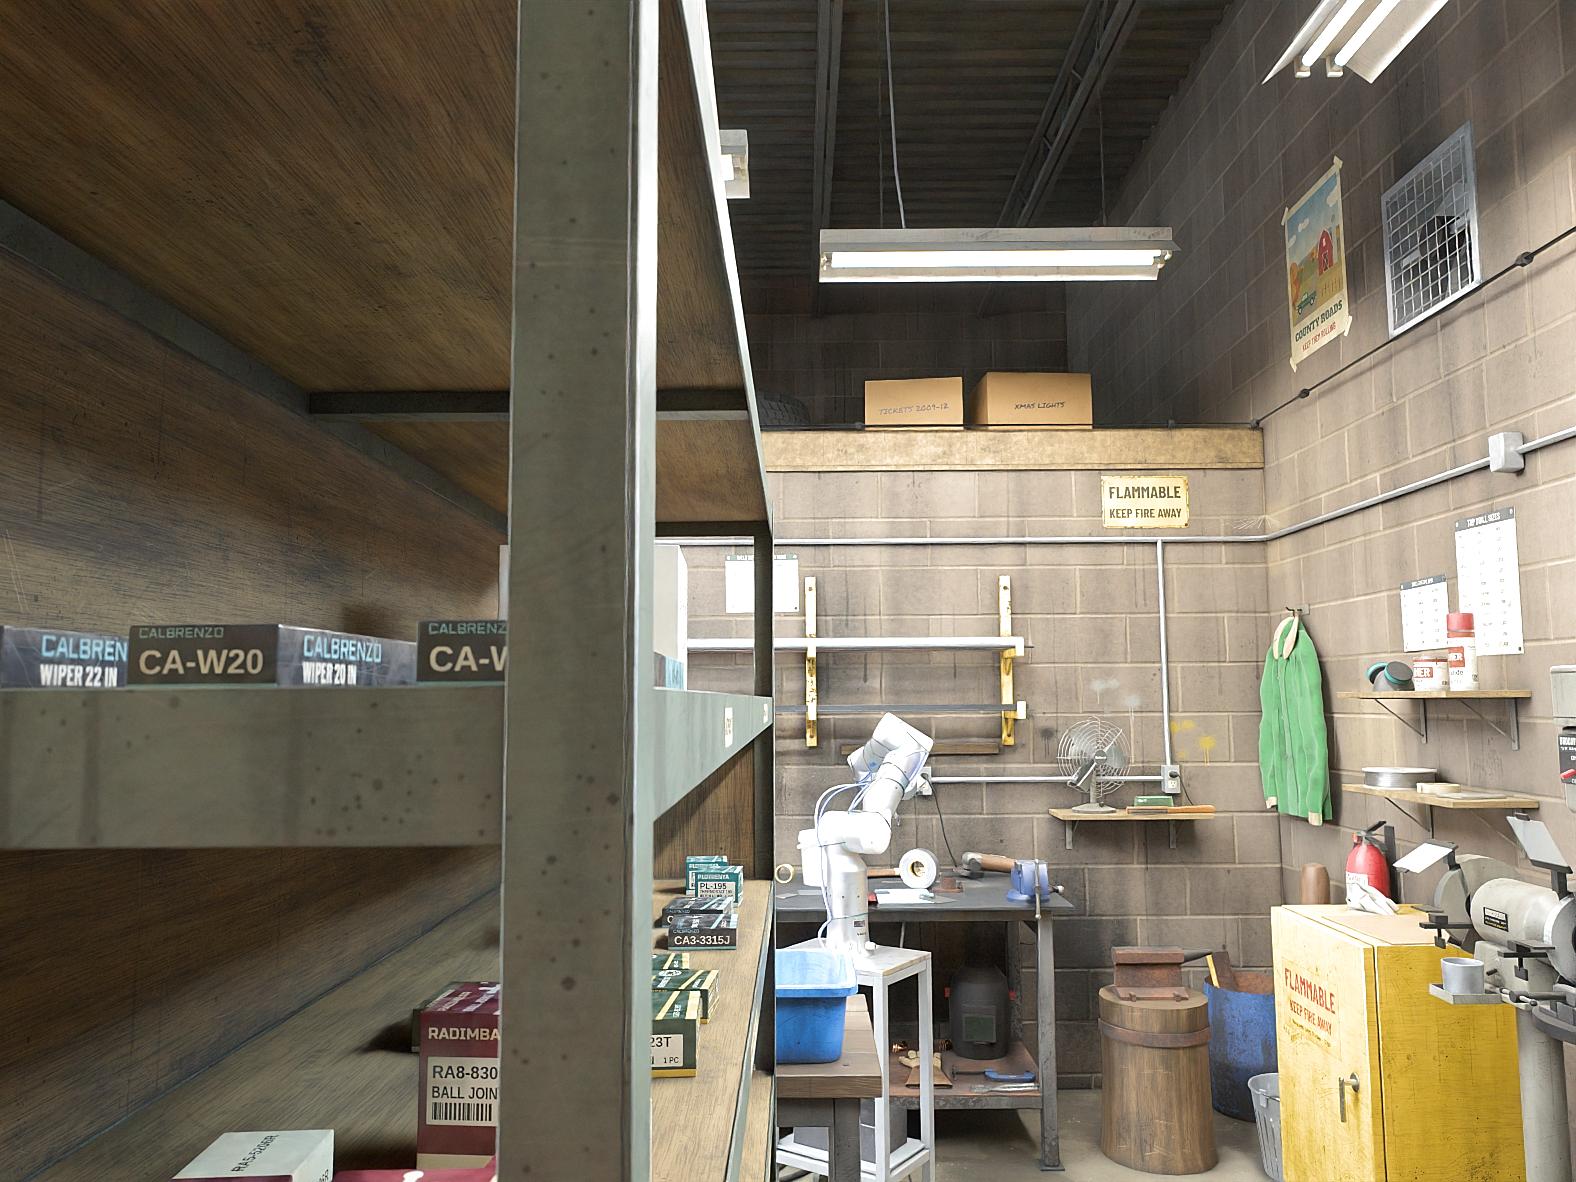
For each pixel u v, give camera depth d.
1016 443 4.732
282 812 0.325
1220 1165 3.754
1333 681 4.126
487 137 0.680
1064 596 4.683
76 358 0.851
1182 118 5.697
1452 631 3.112
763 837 2.088
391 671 0.568
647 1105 0.341
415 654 0.601
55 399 0.826
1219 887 4.564
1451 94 3.359
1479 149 3.223
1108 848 4.581
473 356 1.111
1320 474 4.218
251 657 0.452
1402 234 3.714
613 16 0.345
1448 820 3.400
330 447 1.312
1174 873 4.571
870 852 3.397
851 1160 2.086
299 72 0.609
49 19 0.560
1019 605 4.680
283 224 0.802
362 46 0.585
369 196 0.758
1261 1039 4.142
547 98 0.343
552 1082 0.314
